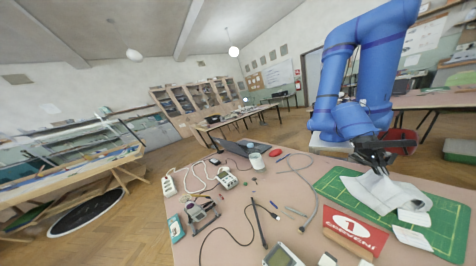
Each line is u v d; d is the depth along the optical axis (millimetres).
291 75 3963
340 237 306
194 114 4143
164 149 3556
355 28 515
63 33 2033
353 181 453
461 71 1668
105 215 1480
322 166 583
